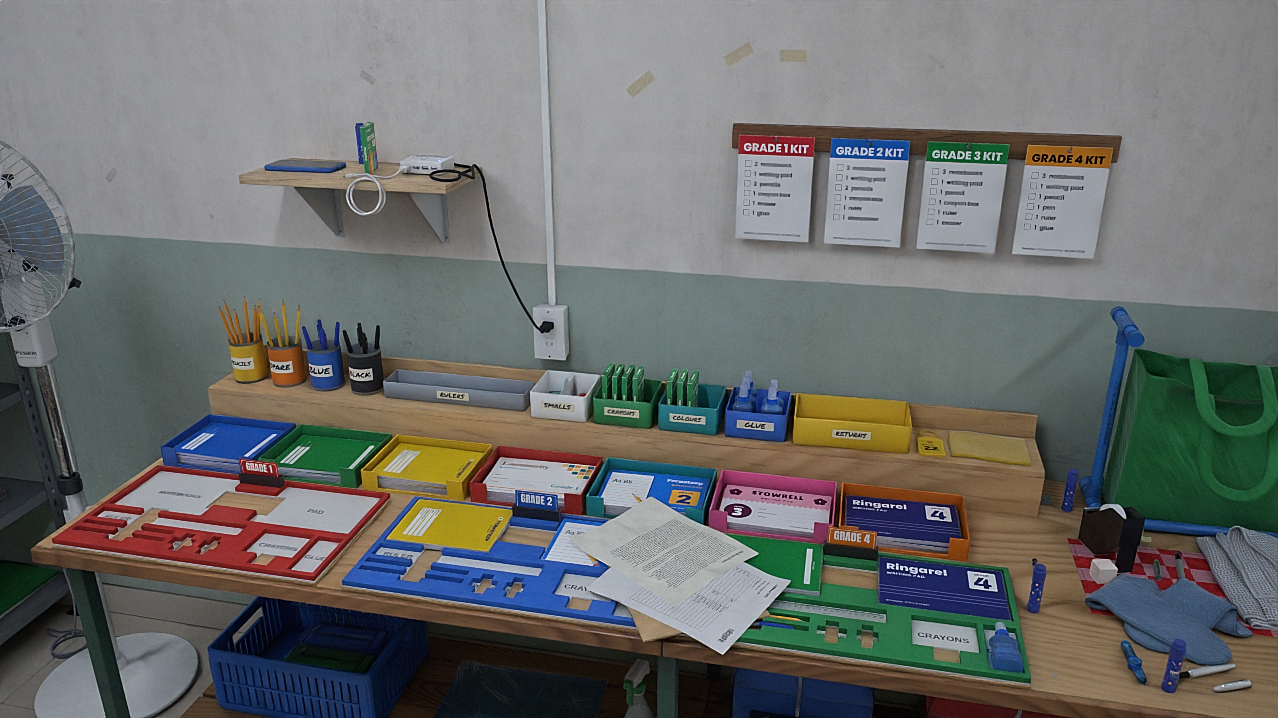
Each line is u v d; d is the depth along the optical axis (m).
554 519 1.878
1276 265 1.843
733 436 2.028
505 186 2.131
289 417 2.249
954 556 1.789
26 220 2.024
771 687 1.973
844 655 1.527
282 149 2.219
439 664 2.421
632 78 1.984
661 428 2.059
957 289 1.993
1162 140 1.808
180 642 2.730
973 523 1.908
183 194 2.321
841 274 2.036
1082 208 1.855
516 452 2.113
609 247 2.129
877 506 1.918
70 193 2.392
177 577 1.771
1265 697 1.457
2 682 2.614
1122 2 1.741
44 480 2.711
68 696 2.517
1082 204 1.852
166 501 1.972
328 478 2.058
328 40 2.100
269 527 1.862
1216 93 1.760
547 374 2.207
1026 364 2.018
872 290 2.033
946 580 1.703
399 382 2.279
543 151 2.070
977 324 2.010
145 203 2.354
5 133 2.370
